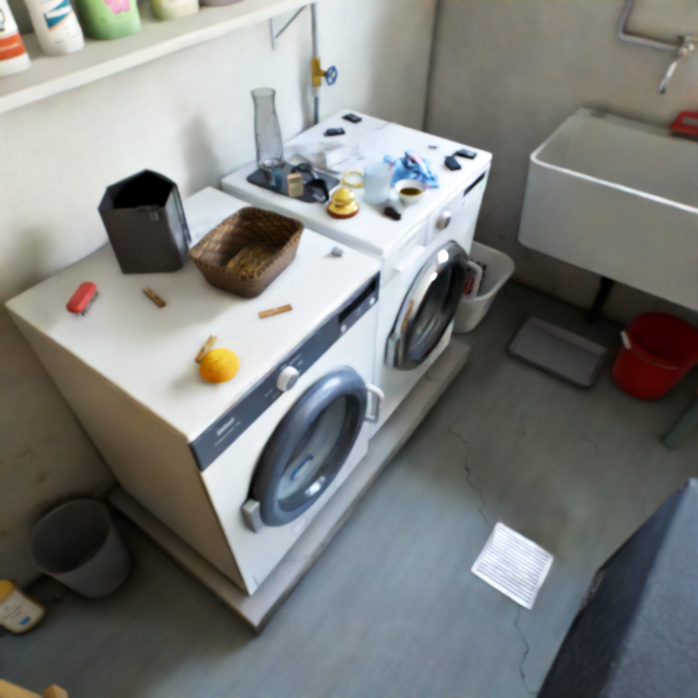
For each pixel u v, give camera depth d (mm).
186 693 1426
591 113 1913
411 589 1615
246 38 1370
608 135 1891
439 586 1622
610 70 1847
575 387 2168
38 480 1454
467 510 1794
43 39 859
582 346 2319
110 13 910
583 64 1885
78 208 1194
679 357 2121
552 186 1687
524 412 2079
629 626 950
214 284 1118
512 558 1679
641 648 919
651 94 1818
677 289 1668
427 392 2018
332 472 1468
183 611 1568
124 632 1528
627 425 2039
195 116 1347
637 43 1719
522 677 1457
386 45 1897
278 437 1124
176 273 1164
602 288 2289
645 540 1198
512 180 2317
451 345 2190
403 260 1337
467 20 2027
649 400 2124
